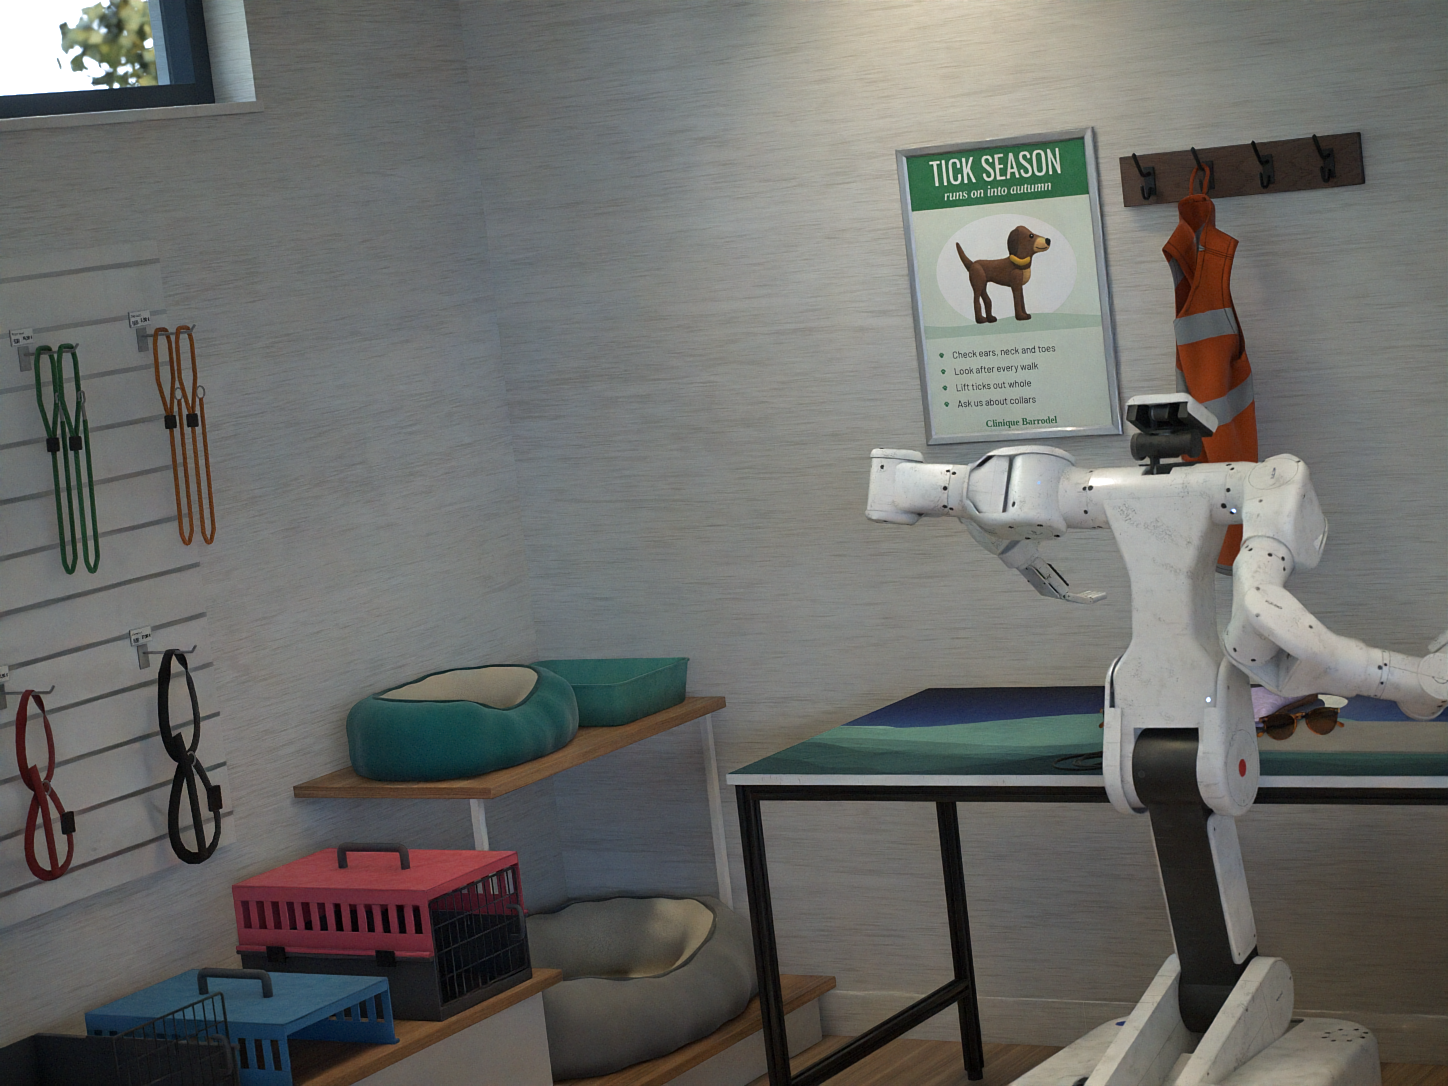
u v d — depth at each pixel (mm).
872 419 6955
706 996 6814
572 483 7374
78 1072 5771
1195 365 6377
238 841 6583
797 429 7053
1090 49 6568
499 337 7413
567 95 7218
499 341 7412
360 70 7014
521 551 7456
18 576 6055
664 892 7422
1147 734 5448
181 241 6502
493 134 7335
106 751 6238
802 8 6886
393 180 7098
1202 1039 5349
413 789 6570
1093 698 6401
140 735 6321
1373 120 6292
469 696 6939
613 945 7220
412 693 6836
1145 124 6533
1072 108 6608
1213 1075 5292
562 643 7457
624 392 7265
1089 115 6591
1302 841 6603
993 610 6879
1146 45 6505
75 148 6253
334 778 6763
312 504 6822
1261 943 6685
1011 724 6226
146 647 6340
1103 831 6829
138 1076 5375
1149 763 5412
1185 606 5382
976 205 6746
